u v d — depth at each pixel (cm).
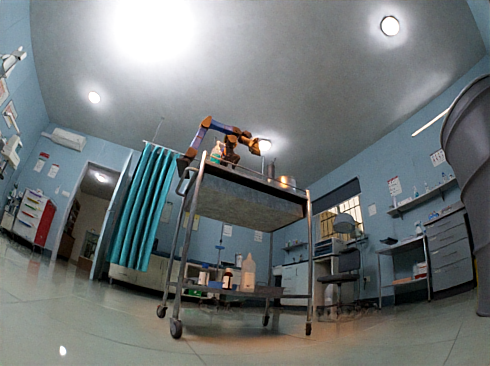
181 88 272.4
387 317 109.4
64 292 73.6
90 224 633.2
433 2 85.8
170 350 48.9
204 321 123.0
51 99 270.6
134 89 272.4
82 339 32.3
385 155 290.8
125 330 56.2
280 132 334.1
